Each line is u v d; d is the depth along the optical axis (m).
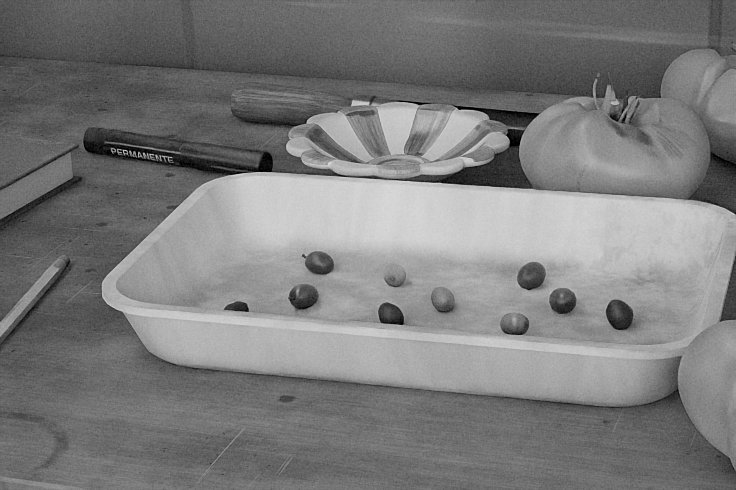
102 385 0.903
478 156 1.108
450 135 1.181
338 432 0.850
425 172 1.093
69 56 1.469
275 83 1.374
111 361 0.928
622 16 1.317
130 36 1.446
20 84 1.389
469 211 1.032
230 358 0.901
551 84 1.352
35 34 1.472
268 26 1.406
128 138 1.212
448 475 0.810
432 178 1.114
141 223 1.109
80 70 1.420
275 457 0.829
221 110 1.315
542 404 0.872
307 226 1.057
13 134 1.276
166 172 1.194
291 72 1.414
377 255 1.041
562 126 1.055
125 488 0.807
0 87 1.383
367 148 1.182
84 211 1.131
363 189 1.047
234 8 1.409
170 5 1.425
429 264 1.026
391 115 1.201
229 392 0.892
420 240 1.041
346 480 0.808
